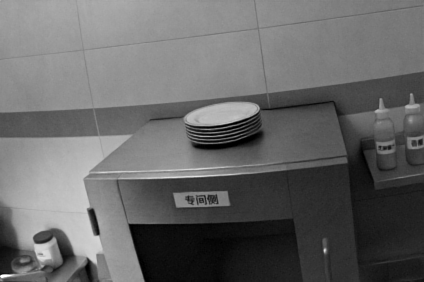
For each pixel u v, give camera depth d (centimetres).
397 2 114.8
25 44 124.2
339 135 88.4
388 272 114.6
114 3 121.3
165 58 120.4
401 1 114.7
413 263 113.9
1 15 124.8
